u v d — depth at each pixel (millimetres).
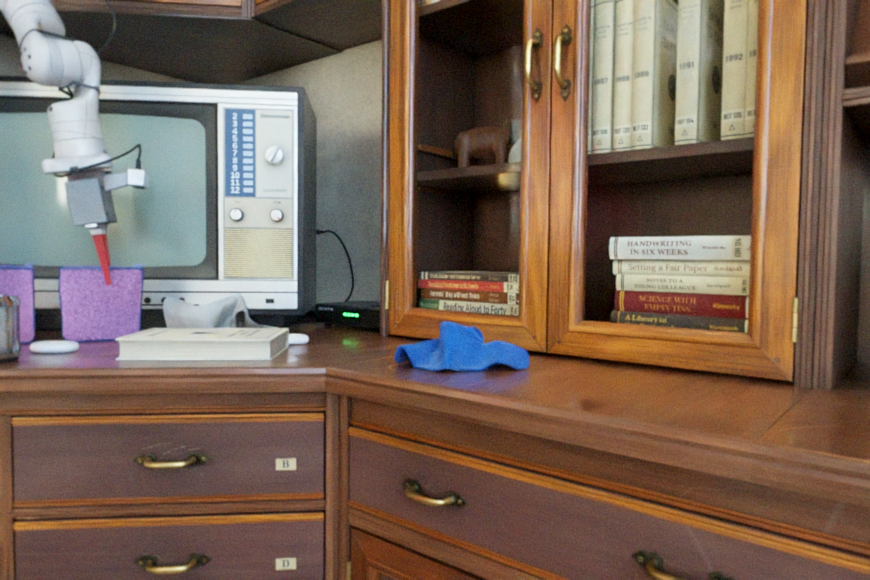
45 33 938
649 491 575
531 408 608
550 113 895
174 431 813
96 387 768
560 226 887
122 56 1589
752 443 486
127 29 1399
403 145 1070
